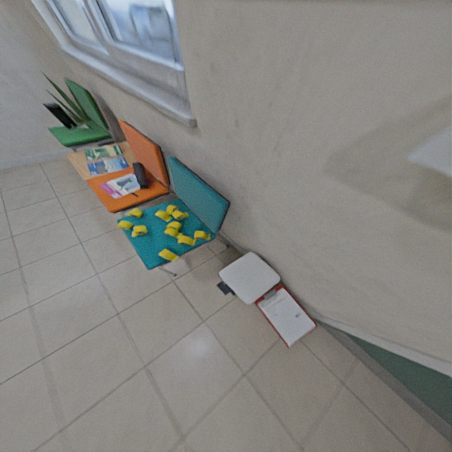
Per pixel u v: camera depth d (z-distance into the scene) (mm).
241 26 227
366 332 576
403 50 147
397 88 164
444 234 218
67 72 1283
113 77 657
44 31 1068
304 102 234
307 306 908
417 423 723
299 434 681
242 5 211
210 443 651
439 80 144
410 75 153
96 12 570
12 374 731
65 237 1165
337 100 205
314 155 277
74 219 1265
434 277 267
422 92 155
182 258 1127
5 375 727
